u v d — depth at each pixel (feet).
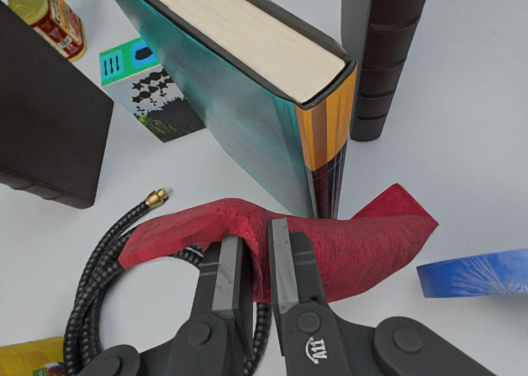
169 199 1.190
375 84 0.793
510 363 0.801
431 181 1.000
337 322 0.225
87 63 1.564
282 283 0.249
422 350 0.183
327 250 0.440
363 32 0.686
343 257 0.473
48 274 1.194
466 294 0.608
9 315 1.170
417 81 1.131
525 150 0.969
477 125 1.029
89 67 1.550
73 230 1.238
